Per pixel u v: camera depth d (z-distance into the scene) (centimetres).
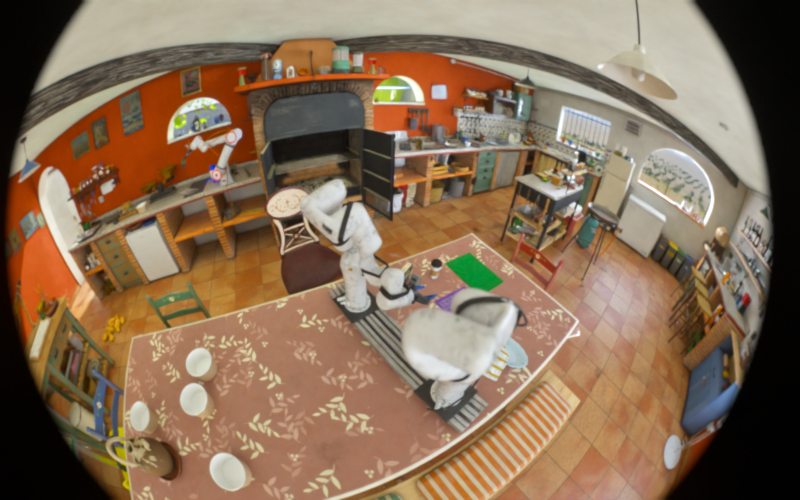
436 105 344.6
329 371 84.3
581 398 112.0
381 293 81.4
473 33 157.9
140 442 22.5
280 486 40.2
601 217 191.4
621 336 148.8
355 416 68.8
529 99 397.1
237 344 88.2
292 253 182.2
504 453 66.0
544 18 81.5
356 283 96.6
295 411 67.5
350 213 69.6
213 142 182.2
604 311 181.2
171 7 39.1
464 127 393.8
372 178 264.4
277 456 50.4
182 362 71.7
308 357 88.8
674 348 105.1
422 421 67.5
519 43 152.1
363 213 72.0
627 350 132.9
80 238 106.9
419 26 159.9
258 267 240.1
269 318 103.5
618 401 95.1
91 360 65.9
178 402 54.7
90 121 89.4
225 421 56.3
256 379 75.8
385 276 80.4
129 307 153.7
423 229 312.6
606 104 283.5
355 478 47.6
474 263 142.6
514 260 155.7
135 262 170.1
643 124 223.8
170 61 90.5
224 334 91.1
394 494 55.8
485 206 376.5
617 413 86.6
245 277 225.3
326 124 223.3
